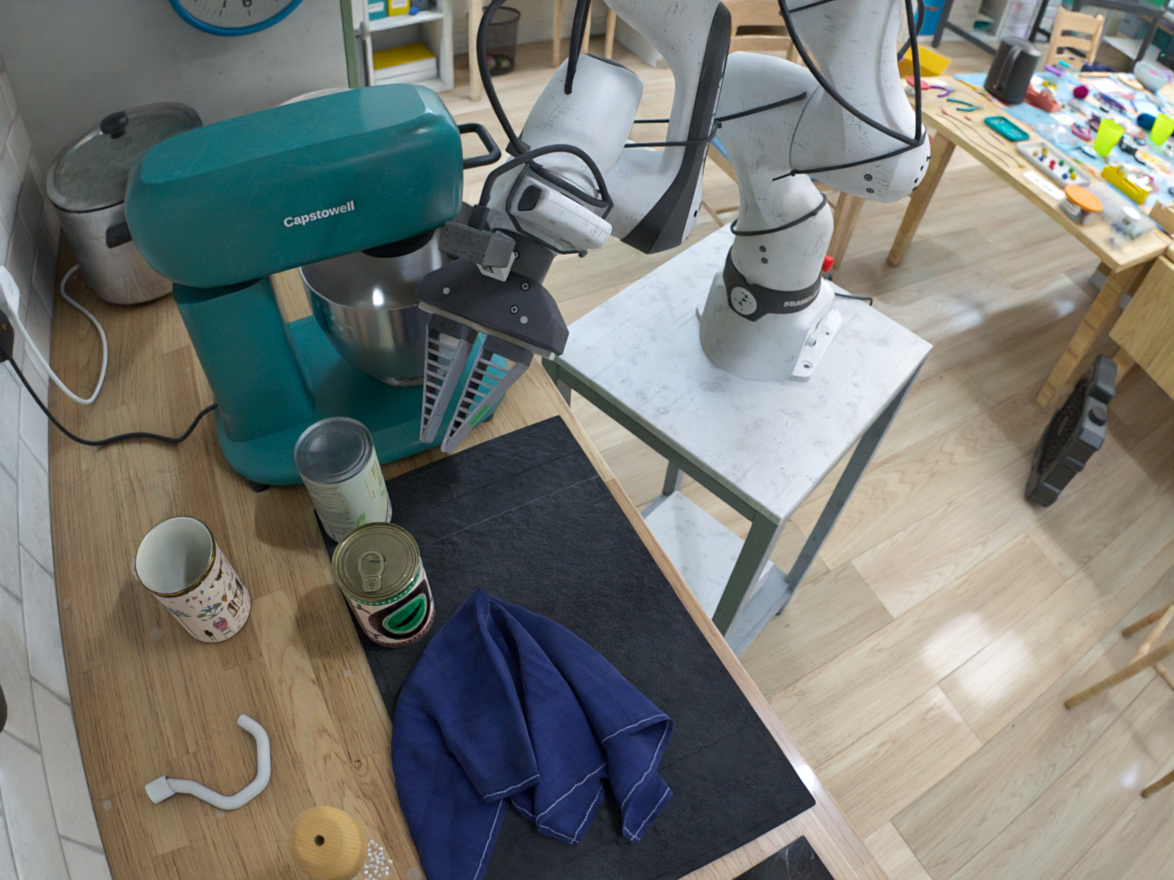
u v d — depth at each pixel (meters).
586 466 0.798
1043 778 1.497
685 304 1.037
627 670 0.660
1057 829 1.417
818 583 1.783
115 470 0.718
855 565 1.827
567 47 3.582
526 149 0.571
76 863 0.417
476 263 0.583
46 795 0.425
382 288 0.832
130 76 0.900
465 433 0.620
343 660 0.633
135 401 0.781
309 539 0.705
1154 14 3.737
